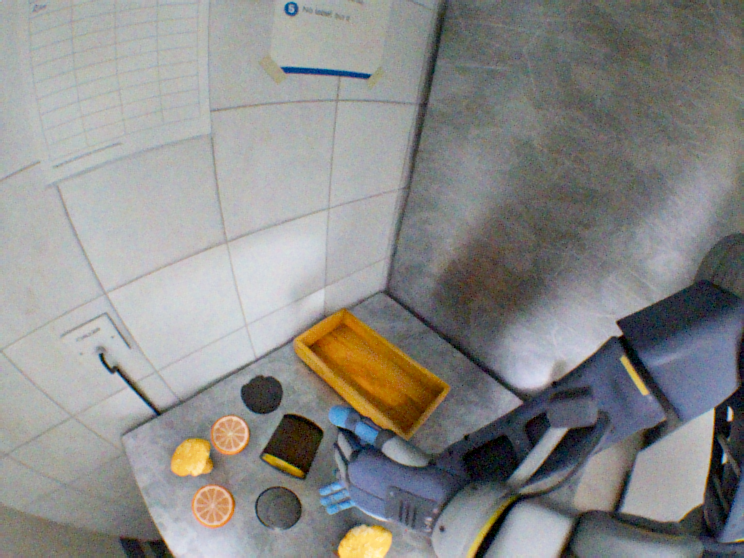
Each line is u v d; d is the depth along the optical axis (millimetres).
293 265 553
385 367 628
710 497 119
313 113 385
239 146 340
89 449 372
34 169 159
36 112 130
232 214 396
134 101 209
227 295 475
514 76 357
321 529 377
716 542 85
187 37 202
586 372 156
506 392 623
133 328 362
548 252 456
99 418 371
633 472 1063
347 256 658
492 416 573
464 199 538
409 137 560
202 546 311
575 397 121
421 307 758
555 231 431
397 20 353
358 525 390
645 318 142
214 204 365
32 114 128
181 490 372
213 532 335
